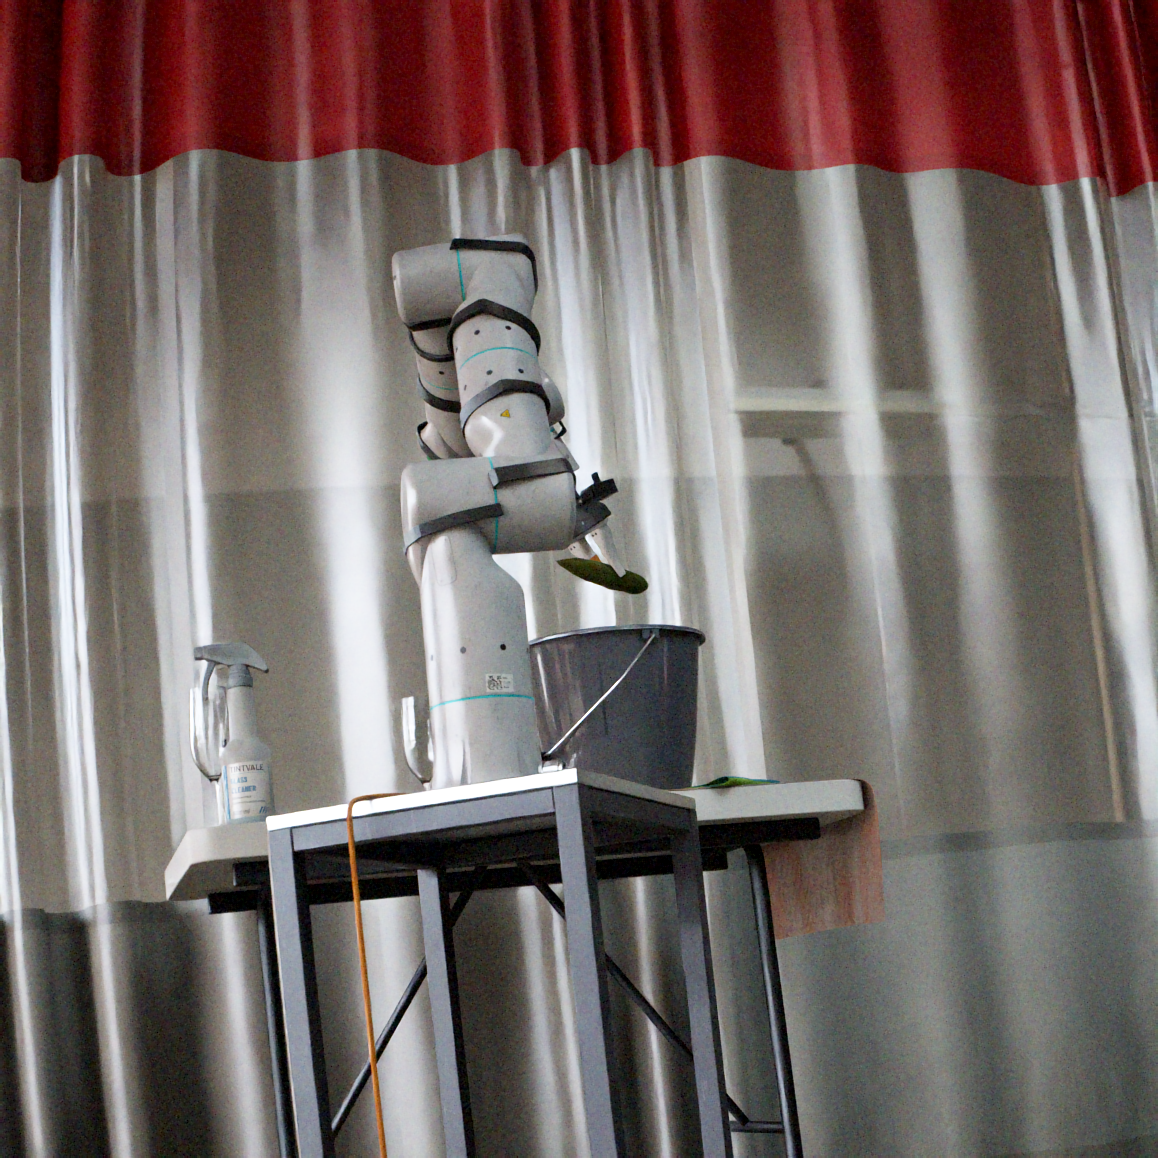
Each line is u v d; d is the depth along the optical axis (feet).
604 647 10.055
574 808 7.254
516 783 7.302
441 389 9.169
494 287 8.361
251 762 8.944
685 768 10.366
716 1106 8.519
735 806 9.491
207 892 10.017
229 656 9.000
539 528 8.012
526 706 7.985
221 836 8.645
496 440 8.086
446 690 7.898
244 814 8.932
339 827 7.472
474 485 7.890
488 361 8.174
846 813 9.810
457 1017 8.829
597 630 10.010
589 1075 7.266
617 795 7.660
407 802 7.401
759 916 9.878
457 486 7.872
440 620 7.898
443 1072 8.796
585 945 7.257
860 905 10.031
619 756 10.126
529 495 7.945
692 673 10.384
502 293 8.319
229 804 8.953
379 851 8.249
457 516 7.840
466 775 7.872
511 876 10.664
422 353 8.937
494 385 8.101
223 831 8.649
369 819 7.443
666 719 10.212
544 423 8.179
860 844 9.964
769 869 11.143
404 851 8.481
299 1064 7.528
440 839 8.581
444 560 7.871
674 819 8.314
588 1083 7.268
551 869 10.743
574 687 10.090
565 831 7.264
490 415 8.090
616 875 10.868
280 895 7.530
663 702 10.193
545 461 7.983
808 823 9.821
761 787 9.540
